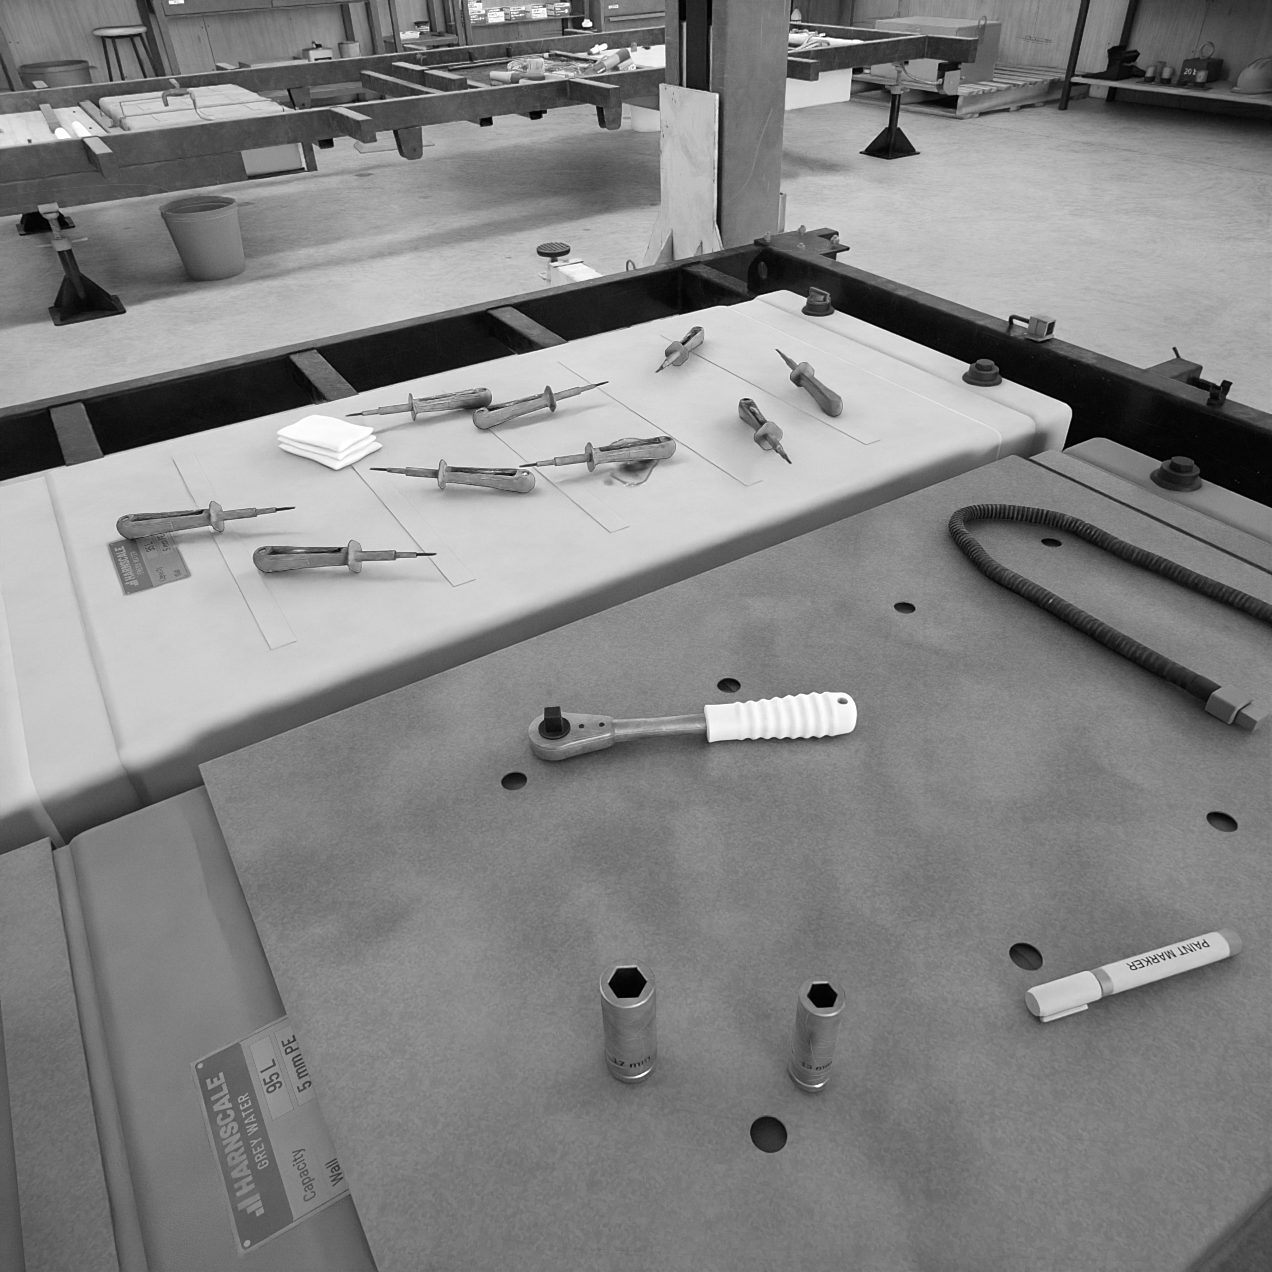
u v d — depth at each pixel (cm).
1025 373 135.2
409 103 367.2
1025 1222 47.0
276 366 165.9
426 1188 49.2
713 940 60.3
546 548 99.1
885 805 68.8
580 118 639.9
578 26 781.3
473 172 515.5
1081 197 428.7
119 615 91.9
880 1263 45.8
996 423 119.9
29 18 613.0
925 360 135.7
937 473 114.2
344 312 337.1
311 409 128.8
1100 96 629.1
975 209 418.6
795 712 73.0
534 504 106.5
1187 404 116.8
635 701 78.6
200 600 93.5
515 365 138.9
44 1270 47.4
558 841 67.1
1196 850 64.8
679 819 68.4
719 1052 54.5
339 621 90.0
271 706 81.9
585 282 192.3
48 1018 58.3
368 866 65.9
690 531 100.9
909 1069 53.3
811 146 539.6
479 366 139.0
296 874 65.5
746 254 205.7
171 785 80.4
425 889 64.2
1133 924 60.3
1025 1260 45.7
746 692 79.1
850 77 470.4
